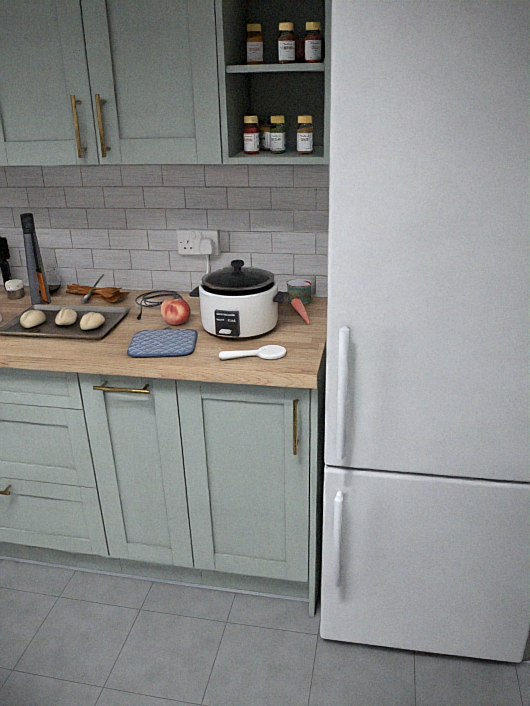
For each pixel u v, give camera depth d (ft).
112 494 6.308
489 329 4.433
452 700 5.532
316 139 6.212
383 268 4.400
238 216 6.778
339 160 4.152
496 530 5.131
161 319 6.431
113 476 6.204
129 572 7.043
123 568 7.034
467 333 4.477
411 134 3.995
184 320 6.207
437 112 3.910
